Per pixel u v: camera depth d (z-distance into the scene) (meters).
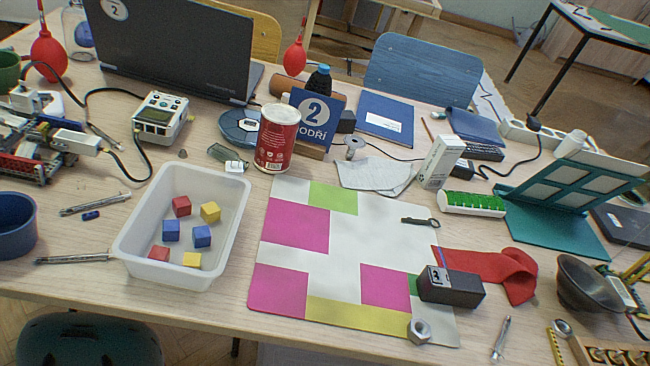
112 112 0.808
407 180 0.864
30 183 0.631
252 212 0.703
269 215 0.702
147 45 0.836
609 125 3.495
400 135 1.007
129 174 0.697
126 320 0.860
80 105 0.743
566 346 0.658
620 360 0.634
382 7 3.187
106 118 0.790
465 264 0.736
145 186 0.686
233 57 0.825
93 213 0.610
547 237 0.852
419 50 1.287
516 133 1.147
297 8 3.724
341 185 0.818
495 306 0.683
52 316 0.821
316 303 0.595
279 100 0.993
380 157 0.901
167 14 0.770
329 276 0.638
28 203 0.545
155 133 0.740
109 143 0.741
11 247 0.517
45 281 0.523
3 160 0.611
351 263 0.668
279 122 0.718
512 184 0.985
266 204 0.726
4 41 0.896
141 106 0.760
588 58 4.430
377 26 3.283
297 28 3.361
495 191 0.932
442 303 0.647
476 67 1.306
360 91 1.153
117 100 0.841
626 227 0.939
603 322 0.718
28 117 0.617
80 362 0.819
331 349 0.561
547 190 0.878
